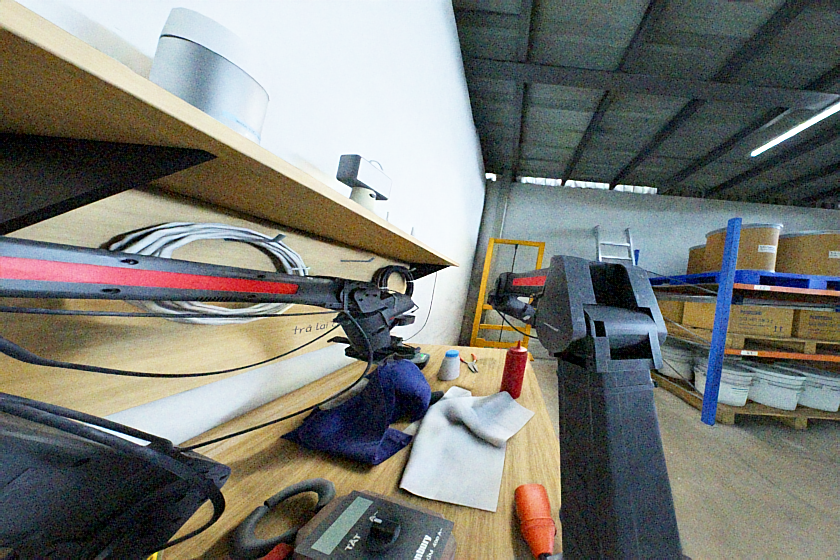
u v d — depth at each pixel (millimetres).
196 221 257
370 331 310
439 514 205
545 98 1426
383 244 470
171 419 276
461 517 219
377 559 167
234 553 170
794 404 1362
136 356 231
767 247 1396
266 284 190
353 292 263
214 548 180
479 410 391
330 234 405
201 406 303
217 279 162
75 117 125
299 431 321
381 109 550
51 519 118
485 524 214
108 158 147
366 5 453
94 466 127
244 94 203
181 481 158
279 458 273
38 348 181
